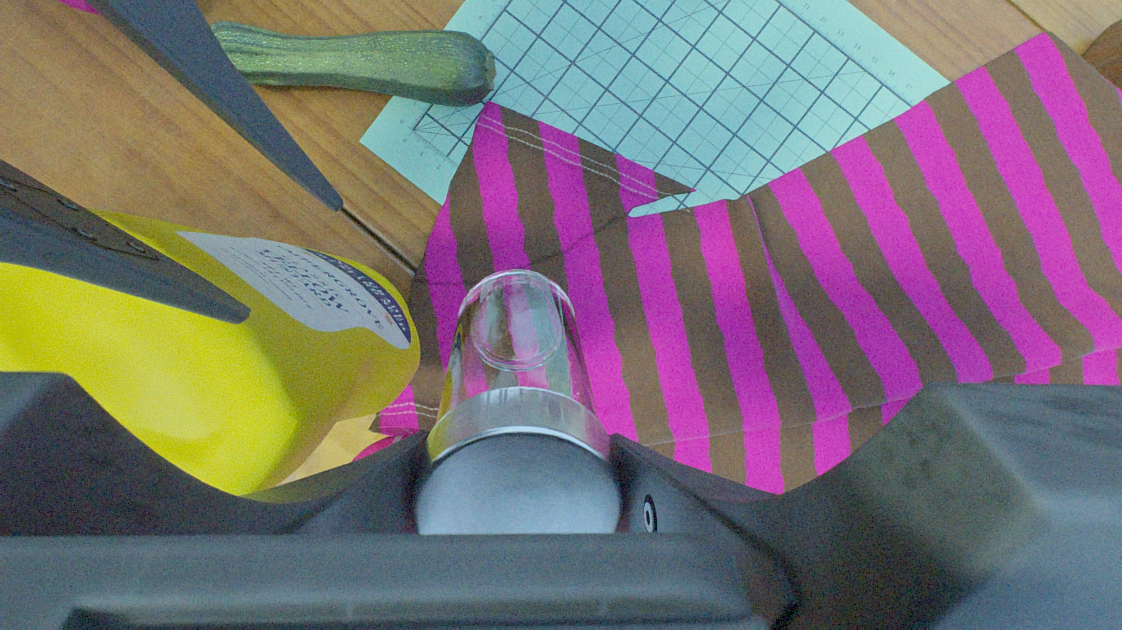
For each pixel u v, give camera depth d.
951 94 0.315
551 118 0.319
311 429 0.146
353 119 0.322
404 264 0.326
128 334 0.136
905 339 0.305
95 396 0.136
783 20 0.316
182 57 0.087
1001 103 0.315
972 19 0.318
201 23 0.087
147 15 0.081
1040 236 0.316
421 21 0.320
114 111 0.323
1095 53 0.570
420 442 0.130
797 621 0.054
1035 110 0.317
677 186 0.317
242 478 0.138
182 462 0.136
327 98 0.322
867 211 0.317
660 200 0.320
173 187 0.324
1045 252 0.317
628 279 0.318
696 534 0.079
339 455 0.327
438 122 0.319
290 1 0.321
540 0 0.317
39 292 0.137
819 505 0.050
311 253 0.251
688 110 0.318
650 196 0.318
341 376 0.167
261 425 0.136
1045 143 0.316
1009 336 0.311
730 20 0.317
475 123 0.319
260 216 0.324
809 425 0.321
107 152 0.324
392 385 0.229
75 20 0.322
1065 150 0.317
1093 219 0.318
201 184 0.324
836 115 0.318
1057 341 0.309
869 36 0.316
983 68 0.317
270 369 0.136
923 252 0.317
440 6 0.320
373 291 0.254
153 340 0.136
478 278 0.322
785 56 0.317
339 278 0.233
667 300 0.319
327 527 0.074
